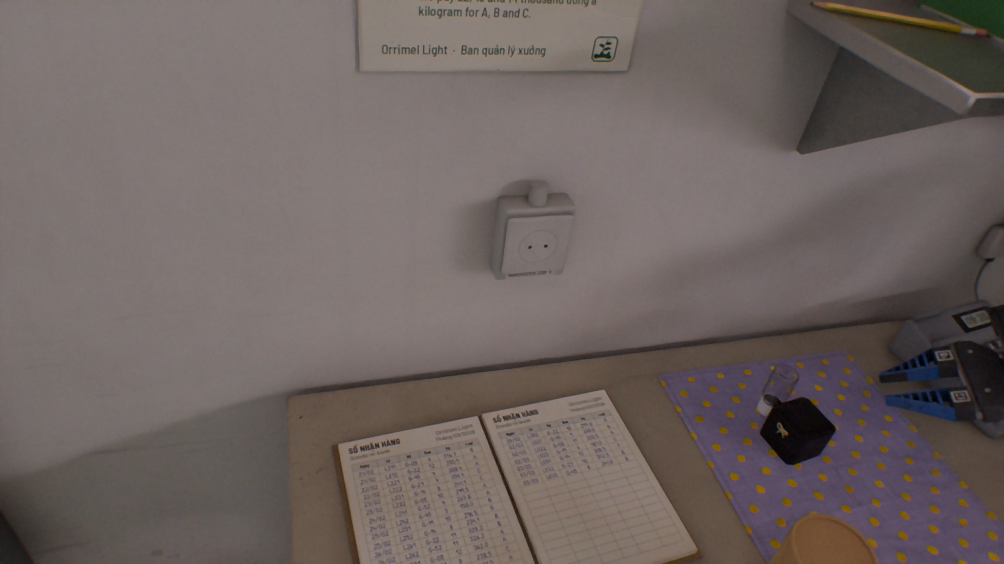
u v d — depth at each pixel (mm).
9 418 858
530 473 865
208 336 857
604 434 927
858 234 1062
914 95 730
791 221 1003
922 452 976
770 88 839
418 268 875
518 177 825
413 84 715
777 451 941
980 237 1151
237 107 682
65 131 654
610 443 916
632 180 875
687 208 931
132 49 623
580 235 912
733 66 804
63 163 673
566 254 927
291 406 922
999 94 572
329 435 892
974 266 1201
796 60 822
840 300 1162
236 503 1085
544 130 793
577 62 743
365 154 752
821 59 831
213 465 1013
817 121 870
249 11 628
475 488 842
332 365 946
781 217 992
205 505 1068
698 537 833
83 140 664
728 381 1046
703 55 784
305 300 860
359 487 826
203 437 970
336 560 762
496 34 699
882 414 1027
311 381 955
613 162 848
